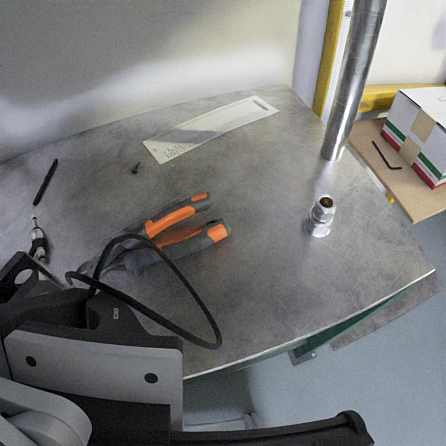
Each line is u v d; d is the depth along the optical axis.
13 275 0.246
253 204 0.349
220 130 0.437
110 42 0.376
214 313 0.272
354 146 0.585
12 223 0.349
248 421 0.578
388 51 0.537
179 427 0.054
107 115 0.486
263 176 0.376
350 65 0.267
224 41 0.441
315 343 0.648
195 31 0.410
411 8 0.440
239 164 0.391
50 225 0.343
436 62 0.591
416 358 0.816
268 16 0.419
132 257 0.287
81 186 0.382
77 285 0.292
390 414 0.715
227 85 0.521
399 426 0.684
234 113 0.464
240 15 0.406
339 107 0.318
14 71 0.341
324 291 0.279
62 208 0.359
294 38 0.468
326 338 0.569
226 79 0.509
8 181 0.404
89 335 0.056
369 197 0.349
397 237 0.312
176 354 0.054
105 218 0.346
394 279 0.280
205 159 0.399
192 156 0.404
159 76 0.460
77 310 0.103
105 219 0.345
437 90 0.511
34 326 0.055
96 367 0.050
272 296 0.280
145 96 0.483
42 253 0.307
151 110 0.513
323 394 0.789
